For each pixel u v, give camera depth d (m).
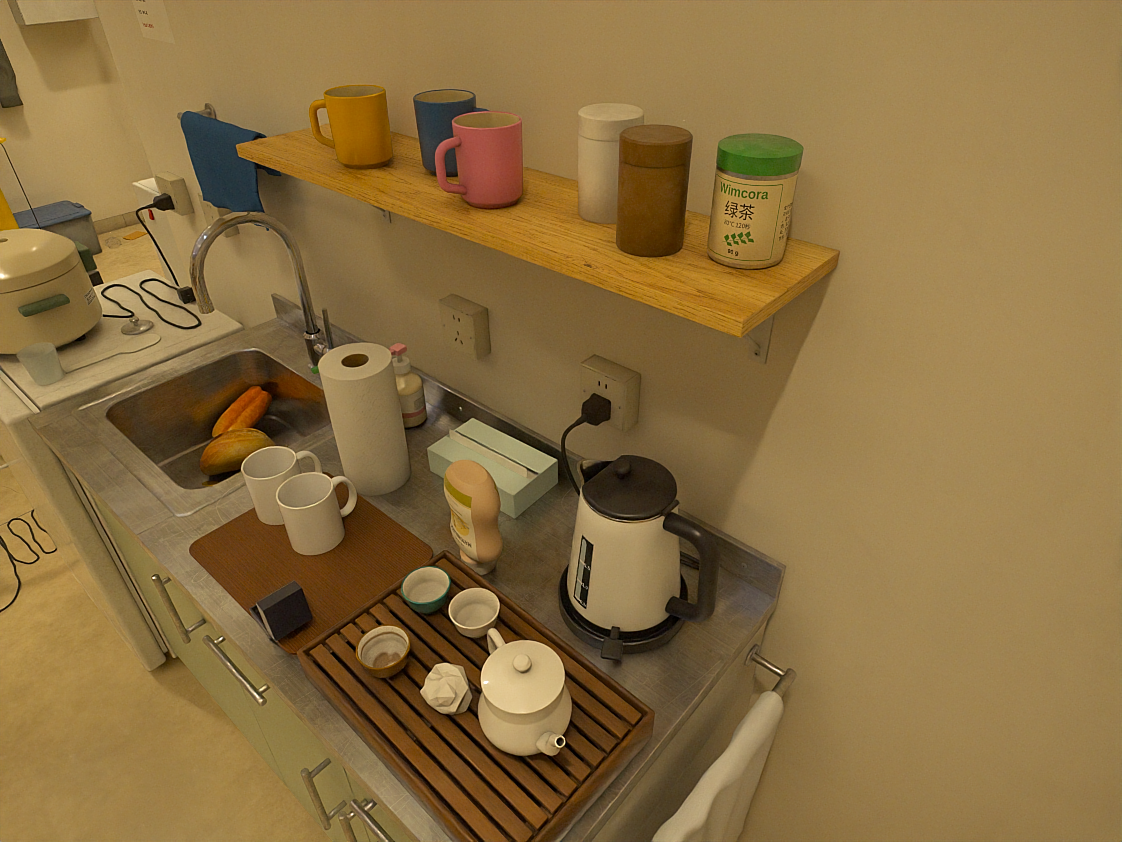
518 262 1.079
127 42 1.620
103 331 1.669
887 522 0.852
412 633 0.919
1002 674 0.841
